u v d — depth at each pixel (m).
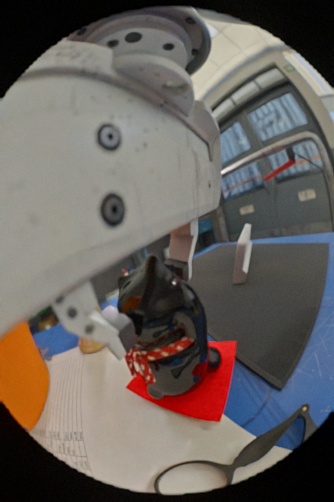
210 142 0.089
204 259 0.377
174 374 0.061
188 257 0.097
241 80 1.005
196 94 1.681
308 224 1.302
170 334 0.065
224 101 1.602
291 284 0.122
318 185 0.952
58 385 0.072
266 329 0.092
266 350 0.073
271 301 0.120
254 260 0.238
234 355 0.085
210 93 1.622
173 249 0.105
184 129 0.059
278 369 0.052
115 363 0.117
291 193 1.430
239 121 1.632
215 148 0.096
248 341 0.092
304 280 0.111
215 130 0.079
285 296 0.112
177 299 0.064
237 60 0.665
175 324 0.065
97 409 0.057
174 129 0.052
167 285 0.070
